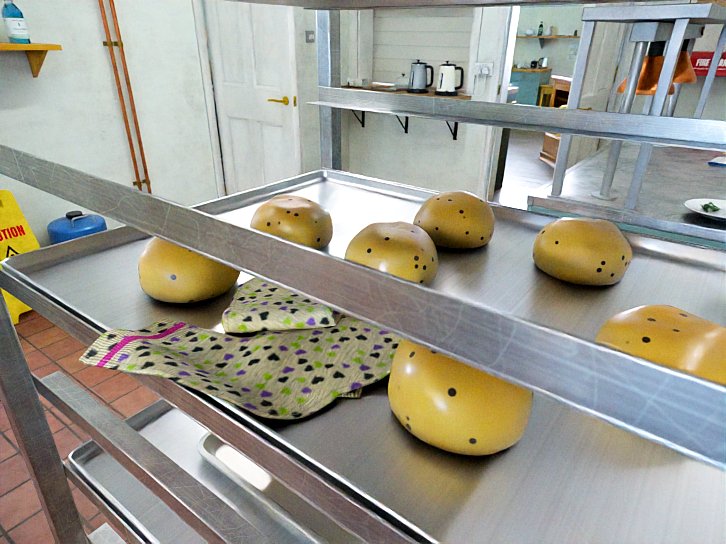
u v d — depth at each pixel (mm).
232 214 610
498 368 147
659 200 1439
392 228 439
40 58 2455
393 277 160
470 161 4072
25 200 2699
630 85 1322
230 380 312
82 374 2126
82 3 2666
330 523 490
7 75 2493
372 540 221
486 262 491
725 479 256
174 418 620
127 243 522
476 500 241
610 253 430
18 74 2527
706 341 283
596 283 438
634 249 523
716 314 406
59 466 533
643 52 1285
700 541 225
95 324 354
